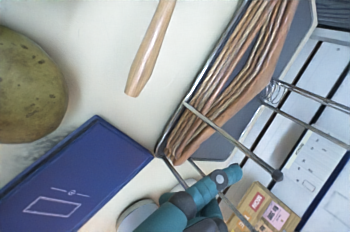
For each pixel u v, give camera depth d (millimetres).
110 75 209
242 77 341
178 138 286
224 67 276
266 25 327
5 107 110
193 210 119
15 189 178
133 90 192
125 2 186
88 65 190
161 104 278
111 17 184
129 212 318
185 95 303
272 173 180
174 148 285
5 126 116
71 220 237
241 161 541
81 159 208
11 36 115
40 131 138
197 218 118
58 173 197
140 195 342
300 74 533
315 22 512
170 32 234
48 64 134
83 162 211
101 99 214
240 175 154
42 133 142
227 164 550
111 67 206
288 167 431
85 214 248
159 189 374
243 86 329
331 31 503
